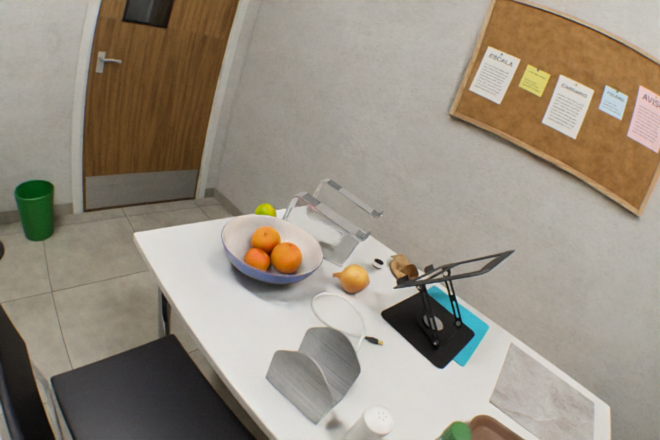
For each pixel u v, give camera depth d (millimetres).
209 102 2124
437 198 1347
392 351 641
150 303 1411
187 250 733
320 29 1639
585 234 930
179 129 2067
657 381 664
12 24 931
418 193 1407
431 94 1289
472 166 1218
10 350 332
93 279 1385
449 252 1337
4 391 244
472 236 1257
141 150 1934
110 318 1236
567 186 962
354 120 1585
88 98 1496
